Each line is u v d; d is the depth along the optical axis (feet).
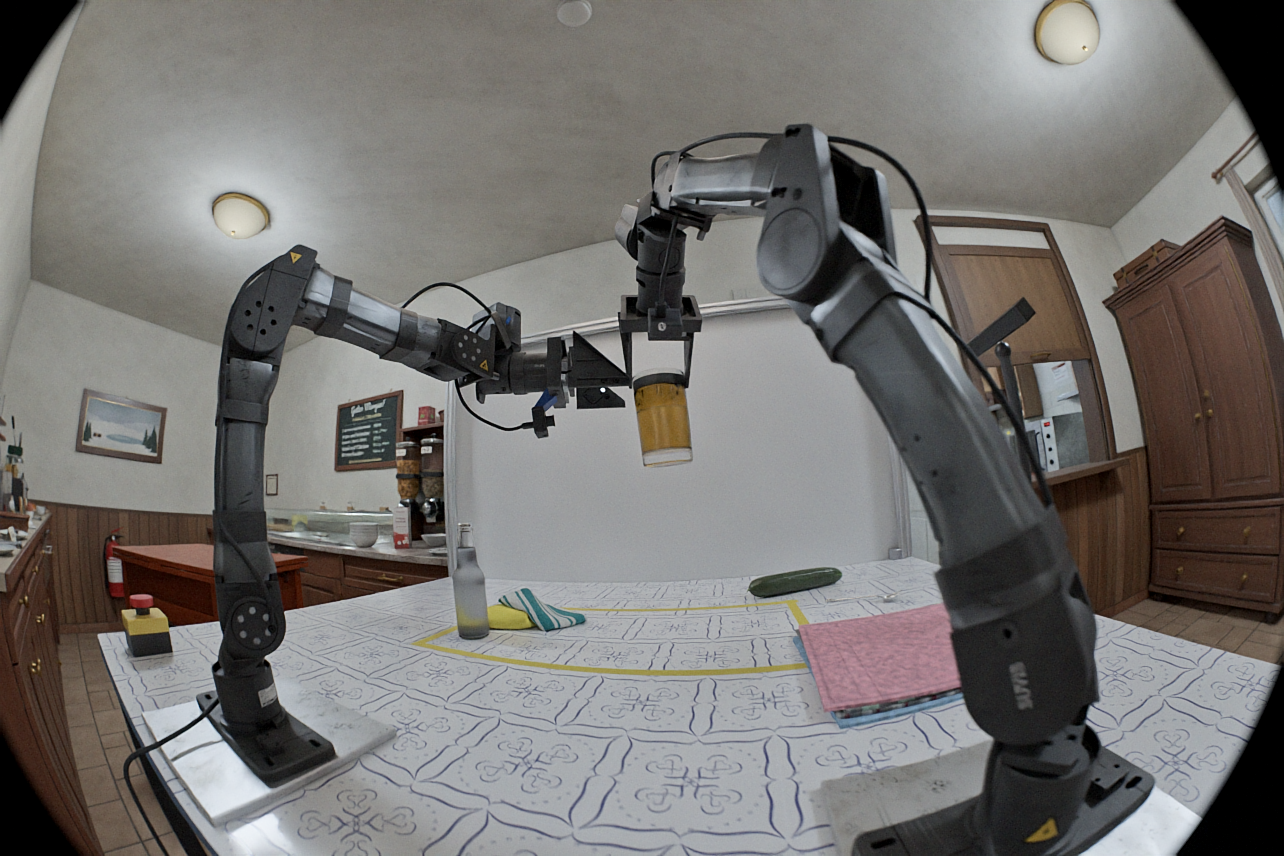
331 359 8.821
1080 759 0.200
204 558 2.650
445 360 1.464
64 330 3.014
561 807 0.651
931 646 1.088
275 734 0.624
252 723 0.594
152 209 2.963
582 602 2.766
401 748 0.815
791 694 1.117
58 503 2.822
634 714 1.123
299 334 8.800
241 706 0.591
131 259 3.575
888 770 0.570
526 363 1.743
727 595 2.650
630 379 1.683
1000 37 1.849
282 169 3.715
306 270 0.950
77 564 3.063
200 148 2.602
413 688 1.233
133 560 2.022
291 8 1.587
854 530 3.036
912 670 0.968
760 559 3.200
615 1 2.568
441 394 7.525
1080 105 2.047
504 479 3.890
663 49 3.214
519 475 3.856
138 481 5.340
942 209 5.493
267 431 9.399
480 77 3.349
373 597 2.657
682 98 3.953
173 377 6.606
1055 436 6.323
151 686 0.572
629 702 1.214
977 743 0.544
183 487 6.756
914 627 1.307
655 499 3.503
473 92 3.547
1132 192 2.855
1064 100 2.154
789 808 0.571
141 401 5.572
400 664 1.451
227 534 0.698
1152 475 3.249
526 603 2.193
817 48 2.963
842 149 4.584
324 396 8.672
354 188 4.622
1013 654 0.333
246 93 2.283
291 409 9.100
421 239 6.278
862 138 4.287
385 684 1.225
